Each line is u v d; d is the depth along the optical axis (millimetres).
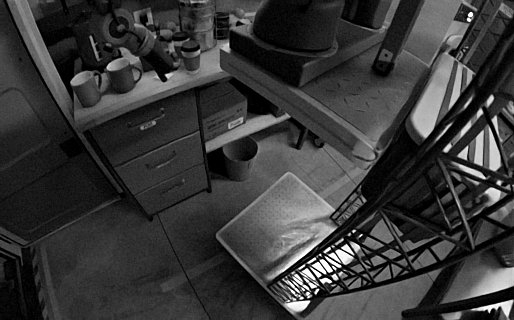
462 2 871
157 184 1085
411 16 282
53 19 624
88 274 1080
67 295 980
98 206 1284
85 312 951
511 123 1833
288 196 1298
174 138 919
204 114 1202
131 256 1186
